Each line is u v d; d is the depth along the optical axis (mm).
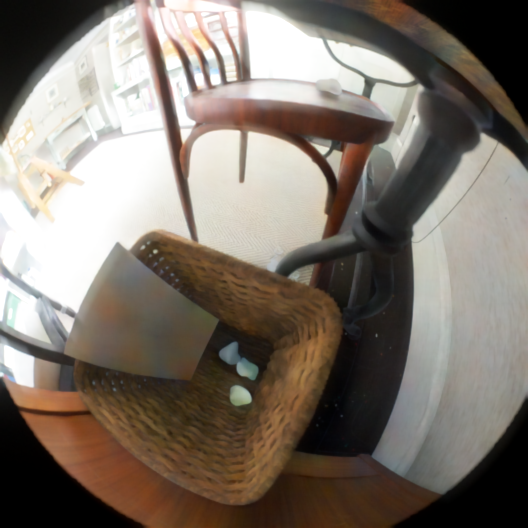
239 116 175
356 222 161
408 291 534
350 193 252
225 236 616
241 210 676
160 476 78
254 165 832
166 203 702
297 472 188
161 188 757
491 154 135
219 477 108
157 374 280
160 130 1234
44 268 487
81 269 531
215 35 475
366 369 417
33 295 208
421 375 318
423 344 376
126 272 211
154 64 117
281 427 150
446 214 433
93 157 1206
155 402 224
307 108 146
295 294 204
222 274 252
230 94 208
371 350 444
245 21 154
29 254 419
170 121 229
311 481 157
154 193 741
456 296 318
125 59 518
